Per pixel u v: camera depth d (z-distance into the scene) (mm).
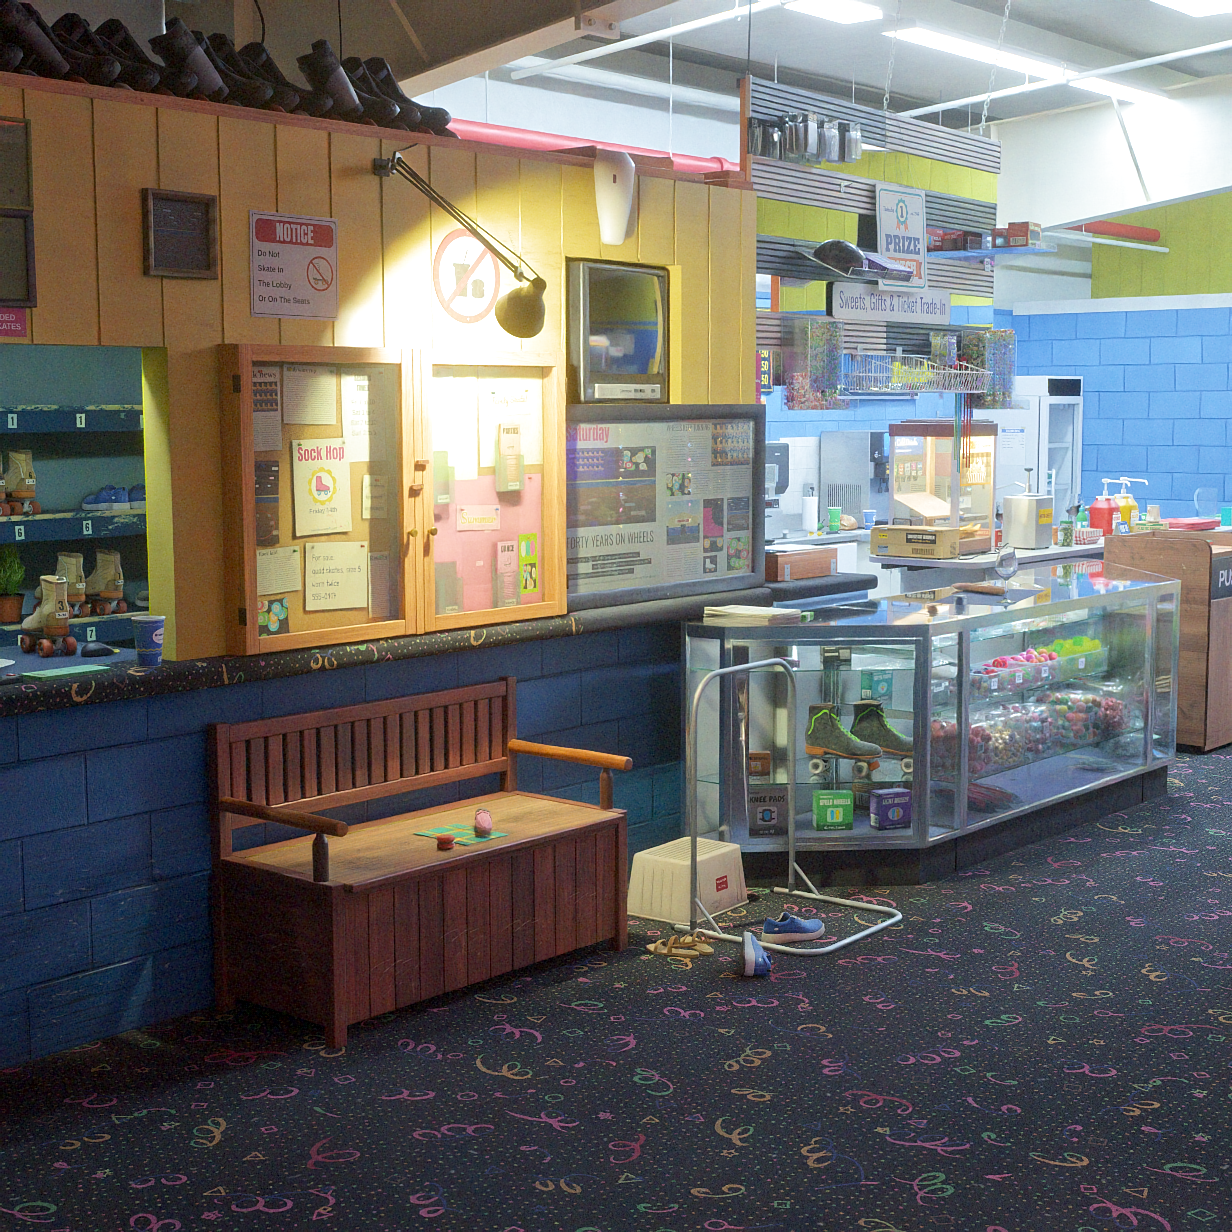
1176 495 14038
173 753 5302
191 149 5133
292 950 5200
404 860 5337
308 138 5440
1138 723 8420
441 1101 4717
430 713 6062
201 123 5152
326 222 5508
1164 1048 5086
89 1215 4059
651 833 6979
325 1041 5121
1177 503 14038
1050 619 8019
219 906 5382
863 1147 4417
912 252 8286
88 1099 4738
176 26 5281
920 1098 4726
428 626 5815
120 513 6968
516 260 6132
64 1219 4040
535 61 10527
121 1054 5066
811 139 7332
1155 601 8095
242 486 5231
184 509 5199
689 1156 4367
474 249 5976
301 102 5702
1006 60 11413
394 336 5748
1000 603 7347
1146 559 9381
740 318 7074
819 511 12944
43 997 5035
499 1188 4192
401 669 5951
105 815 5144
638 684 6859
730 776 6681
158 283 5082
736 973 5768
